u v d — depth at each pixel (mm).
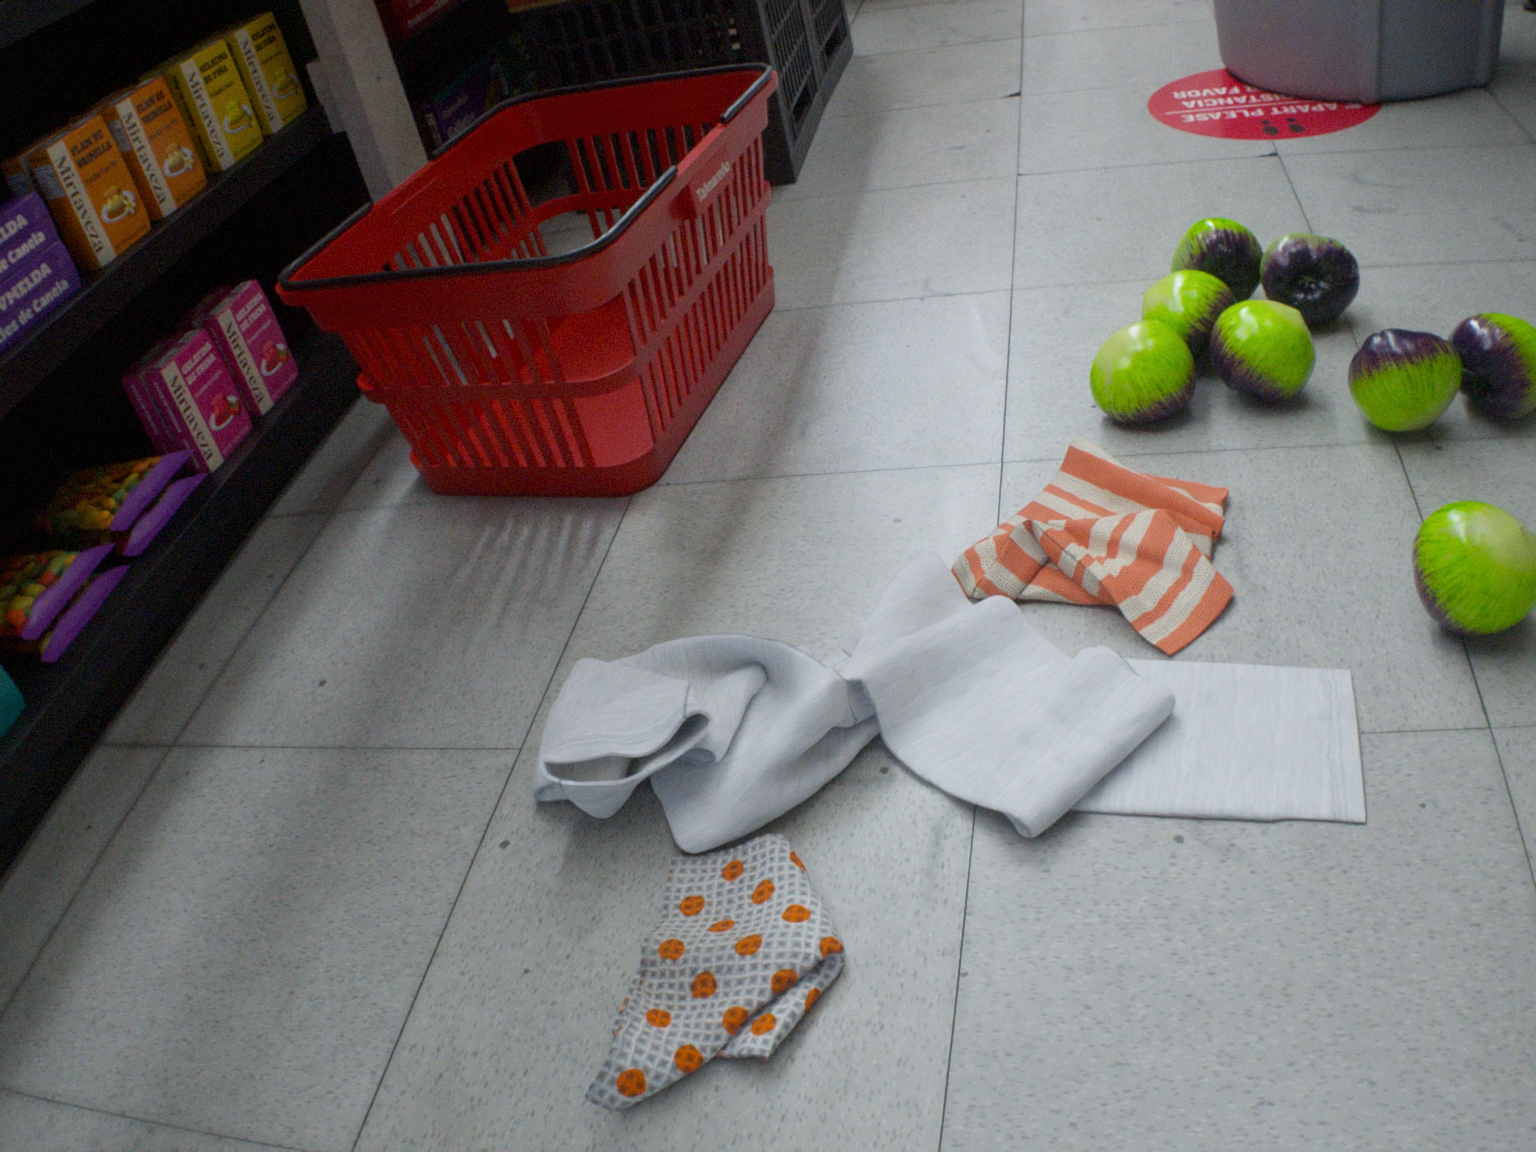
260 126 1208
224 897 799
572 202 1343
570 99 1277
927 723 786
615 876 749
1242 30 1503
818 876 718
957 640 813
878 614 834
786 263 1379
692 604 939
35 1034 733
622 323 1336
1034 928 659
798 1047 633
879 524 967
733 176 1094
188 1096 677
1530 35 1569
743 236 1182
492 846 789
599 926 722
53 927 807
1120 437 991
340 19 1188
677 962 669
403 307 977
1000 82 1741
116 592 1001
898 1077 607
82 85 1176
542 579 1005
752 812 737
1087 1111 570
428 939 739
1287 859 654
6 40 837
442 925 745
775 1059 630
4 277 883
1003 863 697
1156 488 888
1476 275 1080
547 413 1022
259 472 1151
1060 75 1720
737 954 659
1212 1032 586
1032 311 1181
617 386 993
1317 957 603
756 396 1160
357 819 833
